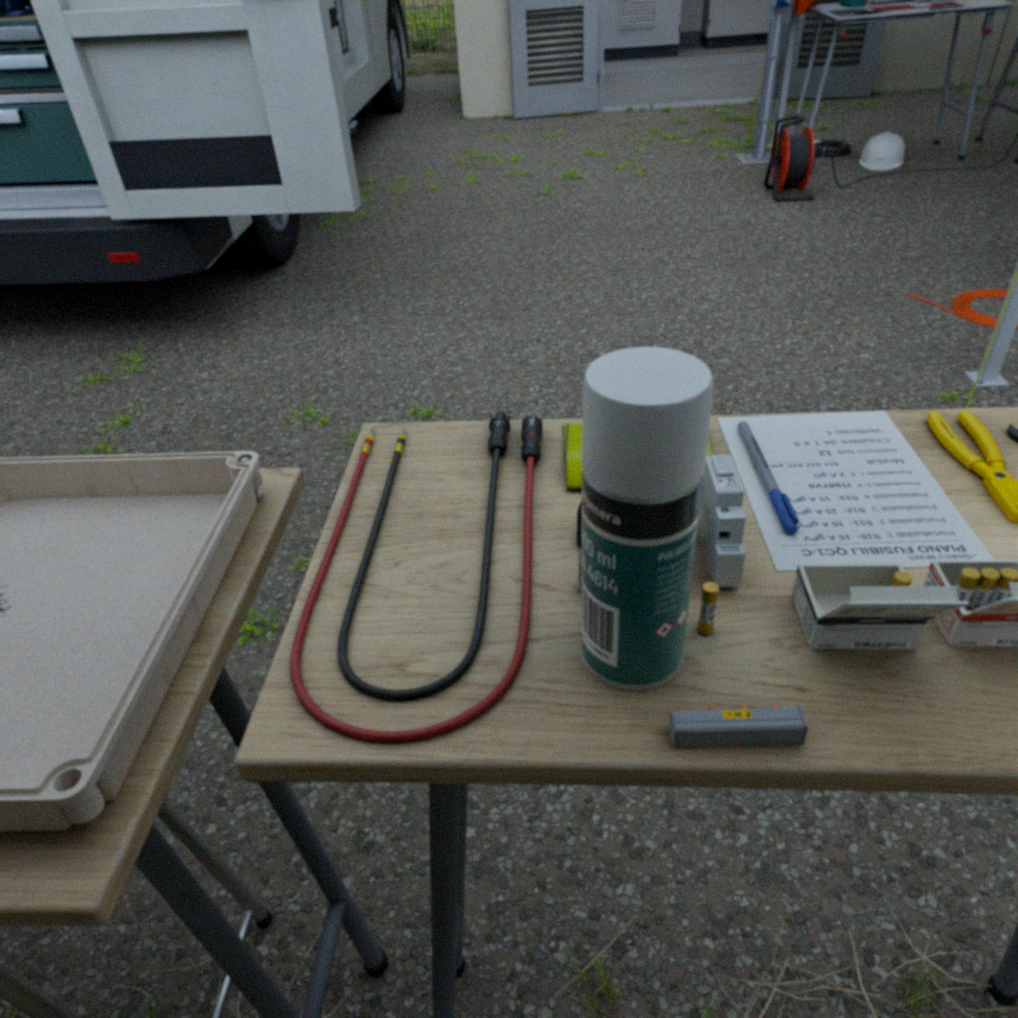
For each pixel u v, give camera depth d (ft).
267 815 4.505
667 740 1.464
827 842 4.188
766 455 2.184
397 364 8.988
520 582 1.832
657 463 1.230
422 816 4.438
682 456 1.235
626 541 1.335
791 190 13.254
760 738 1.433
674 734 1.427
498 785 4.565
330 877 3.290
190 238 8.604
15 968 3.939
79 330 10.275
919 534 1.882
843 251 10.913
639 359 1.292
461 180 14.937
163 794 1.686
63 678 1.884
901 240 11.096
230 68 7.476
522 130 18.091
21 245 8.483
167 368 9.240
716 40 25.386
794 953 3.768
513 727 1.507
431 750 1.477
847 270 10.370
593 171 14.982
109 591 2.124
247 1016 3.694
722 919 3.906
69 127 8.509
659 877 4.087
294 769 1.486
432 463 2.256
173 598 1.885
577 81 18.804
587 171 15.008
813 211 12.330
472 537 1.976
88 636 1.992
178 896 2.252
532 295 10.369
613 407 1.196
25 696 1.847
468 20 18.314
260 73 7.344
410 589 1.835
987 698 1.501
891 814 4.295
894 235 11.269
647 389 1.211
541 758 1.449
